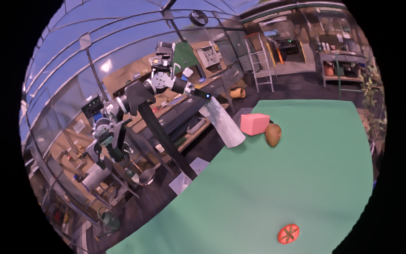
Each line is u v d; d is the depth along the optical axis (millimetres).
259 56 4832
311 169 253
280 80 2972
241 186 360
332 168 192
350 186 87
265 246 142
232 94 2913
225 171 453
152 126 609
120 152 188
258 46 4515
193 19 2389
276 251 110
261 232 187
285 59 5326
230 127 468
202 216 311
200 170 874
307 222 130
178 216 337
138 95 519
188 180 763
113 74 1470
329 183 167
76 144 1078
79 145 1060
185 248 209
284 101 668
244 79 3935
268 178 332
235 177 406
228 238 211
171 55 417
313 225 108
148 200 1342
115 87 1527
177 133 2078
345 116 264
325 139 290
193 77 2516
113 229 798
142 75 1625
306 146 335
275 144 414
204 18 2673
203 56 2500
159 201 1278
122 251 173
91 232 673
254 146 495
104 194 1353
